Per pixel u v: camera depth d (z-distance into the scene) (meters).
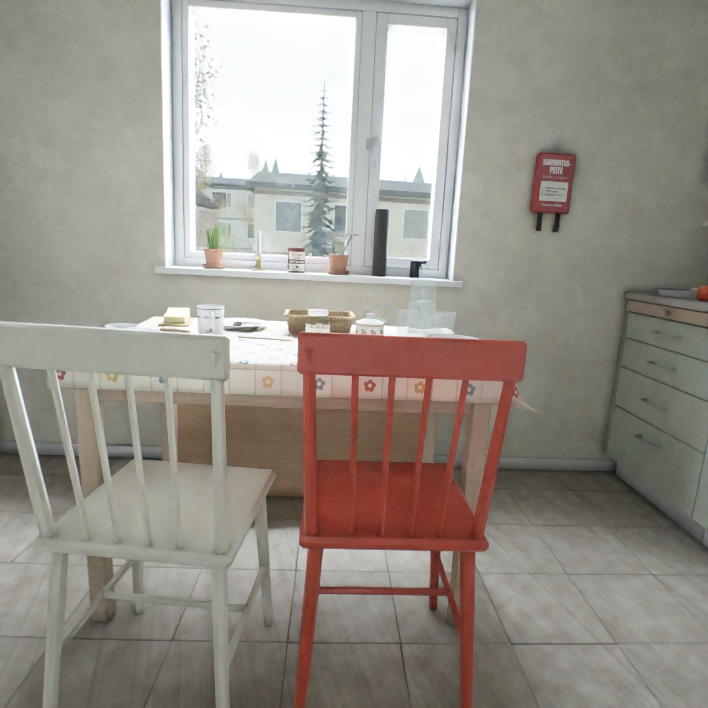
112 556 0.912
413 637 1.323
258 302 2.218
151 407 2.291
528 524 1.924
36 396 2.257
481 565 1.651
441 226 2.314
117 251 2.146
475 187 2.160
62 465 2.212
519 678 1.206
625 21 2.052
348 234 2.256
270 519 1.870
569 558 1.714
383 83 2.173
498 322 2.285
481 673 1.217
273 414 1.972
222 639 0.941
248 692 1.131
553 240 2.221
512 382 0.887
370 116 2.195
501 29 2.038
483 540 1.000
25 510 1.830
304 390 0.881
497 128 2.115
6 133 2.032
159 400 1.208
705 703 1.154
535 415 2.384
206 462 2.000
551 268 2.246
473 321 2.279
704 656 1.298
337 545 0.979
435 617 1.401
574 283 2.264
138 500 1.083
